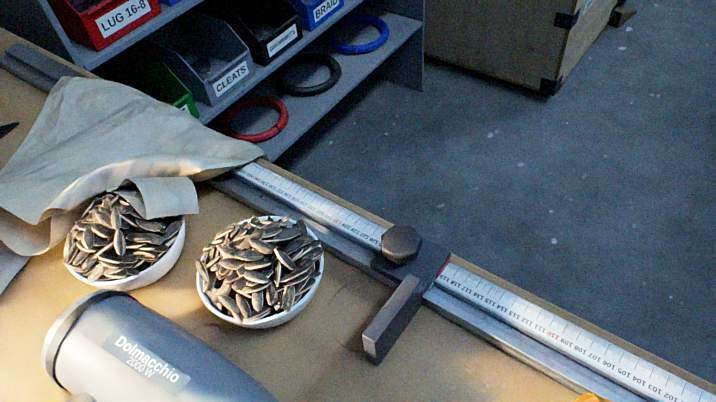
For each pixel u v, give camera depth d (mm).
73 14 878
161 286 458
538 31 1754
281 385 390
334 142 1895
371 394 380
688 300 1375
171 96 1190
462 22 1910
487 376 381
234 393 327
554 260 1489
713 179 1629
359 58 1702
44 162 498
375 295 433
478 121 1899
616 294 1404
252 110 1575
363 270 447
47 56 701
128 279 410
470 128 1879
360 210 495
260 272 382
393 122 1937
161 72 1140
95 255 409
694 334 1314
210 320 432
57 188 464
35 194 448
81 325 352
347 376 390
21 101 661
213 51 1310
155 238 420
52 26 830
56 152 516
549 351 383
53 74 671
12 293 468
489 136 1843
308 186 521
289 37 1309
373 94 2056
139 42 1195
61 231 454
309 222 483
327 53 1737
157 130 563
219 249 397
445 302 409
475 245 1547
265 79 1672
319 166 1821
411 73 2005
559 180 1682
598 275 1446
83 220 436
